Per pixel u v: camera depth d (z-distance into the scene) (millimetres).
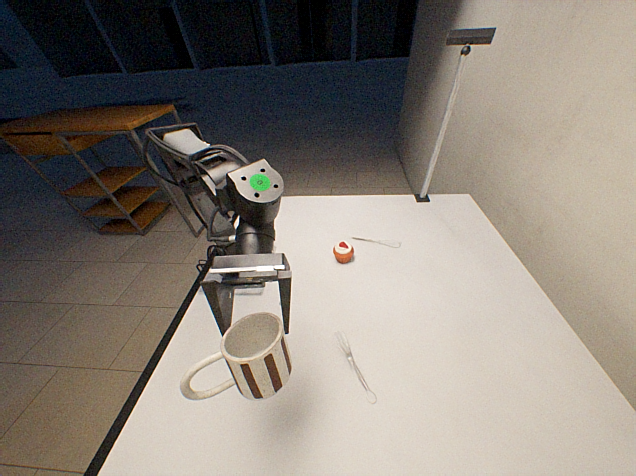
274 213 315
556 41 785
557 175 775
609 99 625
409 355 566
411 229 909
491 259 777
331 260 809
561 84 764
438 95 1780
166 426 486
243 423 483
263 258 307
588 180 676
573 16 727
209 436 470
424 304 666
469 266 760
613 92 615
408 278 736
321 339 606
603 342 631
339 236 900
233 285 336
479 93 1234
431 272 749
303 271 779
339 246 765
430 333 603
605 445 432
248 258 307
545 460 421
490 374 527
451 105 781
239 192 268
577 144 709
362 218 977
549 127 807
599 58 651
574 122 719
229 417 492
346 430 467
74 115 1639
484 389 506
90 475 439
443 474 415
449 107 789
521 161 934
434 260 786
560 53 769
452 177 1531
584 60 691
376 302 678
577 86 711
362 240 877
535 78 870
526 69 914
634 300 565
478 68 1246
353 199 1087
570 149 731
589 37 678
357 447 447
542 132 836
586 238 679
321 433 465
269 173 293
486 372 531
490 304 655
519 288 689
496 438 447
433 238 866
